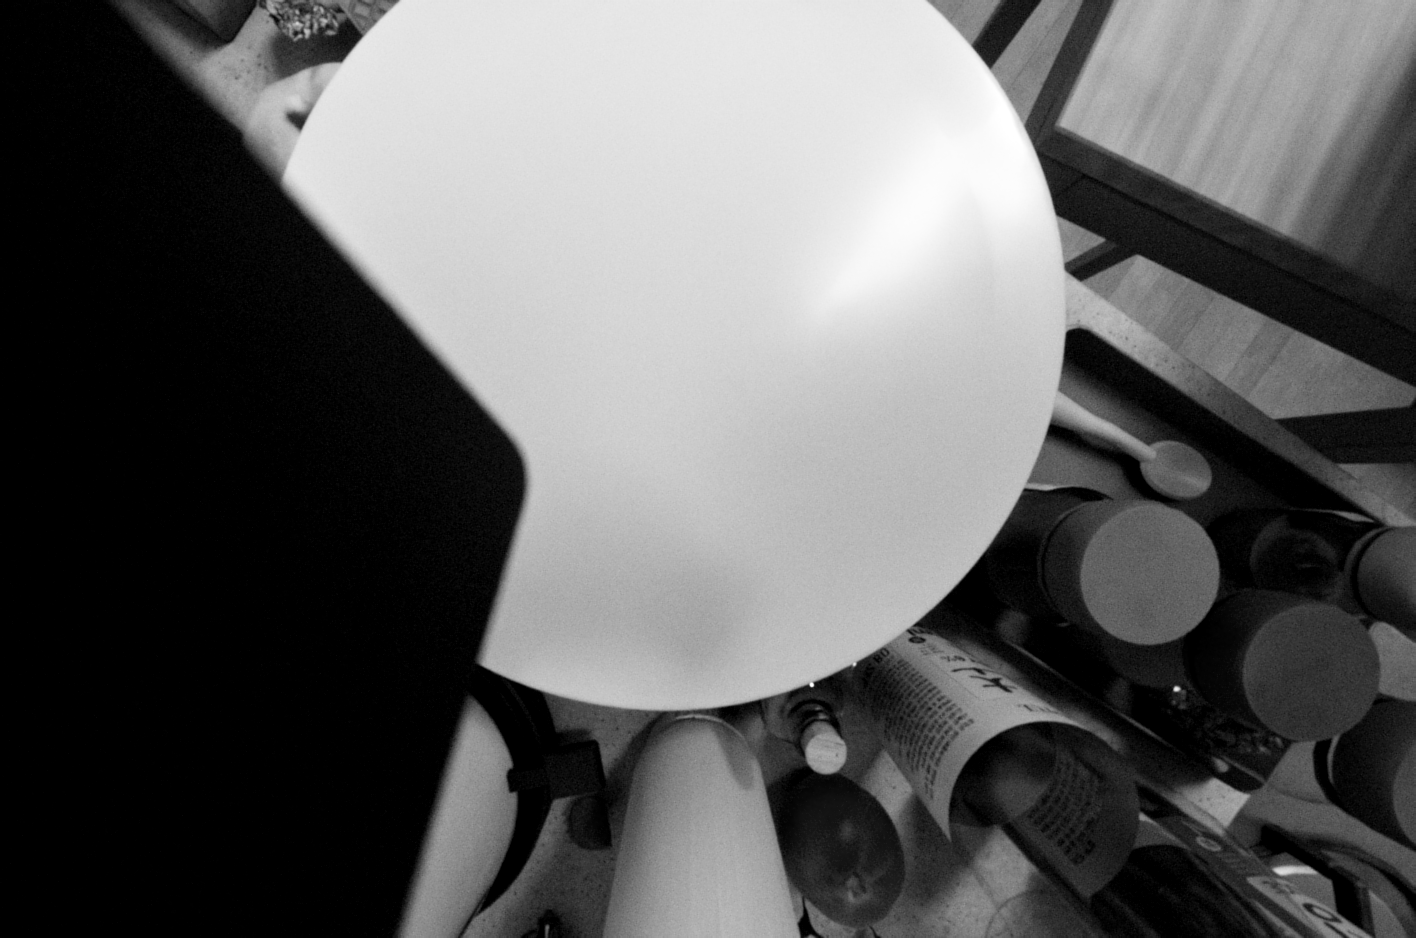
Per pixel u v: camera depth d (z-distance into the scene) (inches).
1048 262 6.18
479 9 6.10
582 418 6.27
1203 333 43.33
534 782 8.48
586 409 6.26
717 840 6.05
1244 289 10.04
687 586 6.34
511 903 10.16
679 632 6.35
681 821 6.40
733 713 10.08
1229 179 8.56
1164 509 6.41
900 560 6.34
